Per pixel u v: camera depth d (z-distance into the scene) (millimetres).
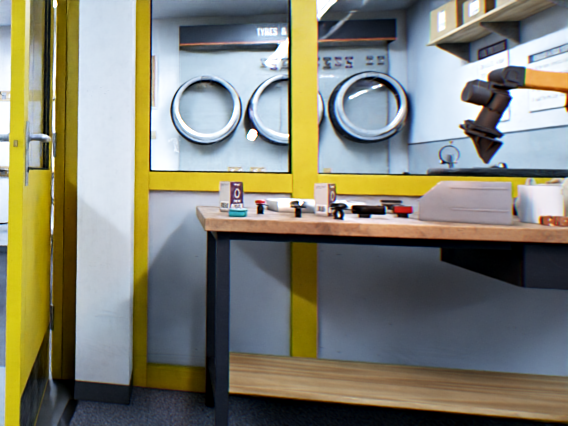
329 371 2228
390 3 5851
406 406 1925
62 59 2808
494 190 1776
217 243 1922
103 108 2526
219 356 1908
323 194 2034
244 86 6363
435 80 5355
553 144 3649
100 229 2510
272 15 6354
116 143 2507
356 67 6108
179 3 6017
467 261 2047
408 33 5985
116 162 2504
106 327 2489
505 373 2213
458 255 2113
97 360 2493
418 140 5731
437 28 4670
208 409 2420
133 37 2564
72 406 2432
